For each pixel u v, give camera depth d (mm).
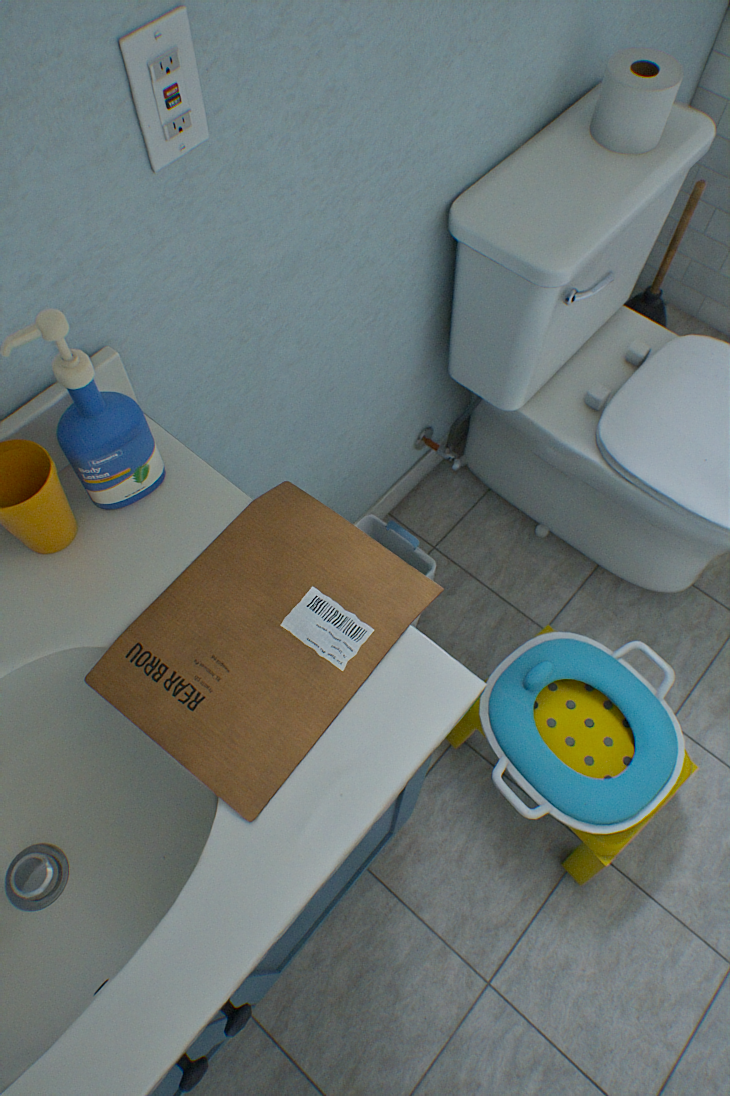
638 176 1153
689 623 1637
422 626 1631
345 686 692
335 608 728
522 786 1255
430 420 1637
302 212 894
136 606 733
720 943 1346
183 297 825
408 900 1377
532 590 1673
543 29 1059
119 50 602
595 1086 1246
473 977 1320
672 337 1492
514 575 1690
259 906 609
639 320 1513
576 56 1176
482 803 1458
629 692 1311
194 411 964
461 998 1305
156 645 710
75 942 714
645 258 1418
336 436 1326
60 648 715
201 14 639
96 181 657
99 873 743
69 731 799
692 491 1269
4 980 699
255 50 703
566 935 1351
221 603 731
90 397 663
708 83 1648
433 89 947
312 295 1012
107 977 691
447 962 1330
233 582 742
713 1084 1248
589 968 1327
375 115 891
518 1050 1269
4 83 550
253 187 807
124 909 726
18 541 766
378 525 1424
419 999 1304
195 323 865
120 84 620
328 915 1255
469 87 1004
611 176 1153
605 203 1124
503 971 1324
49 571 750
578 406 1409
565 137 1198
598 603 1659
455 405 1702
